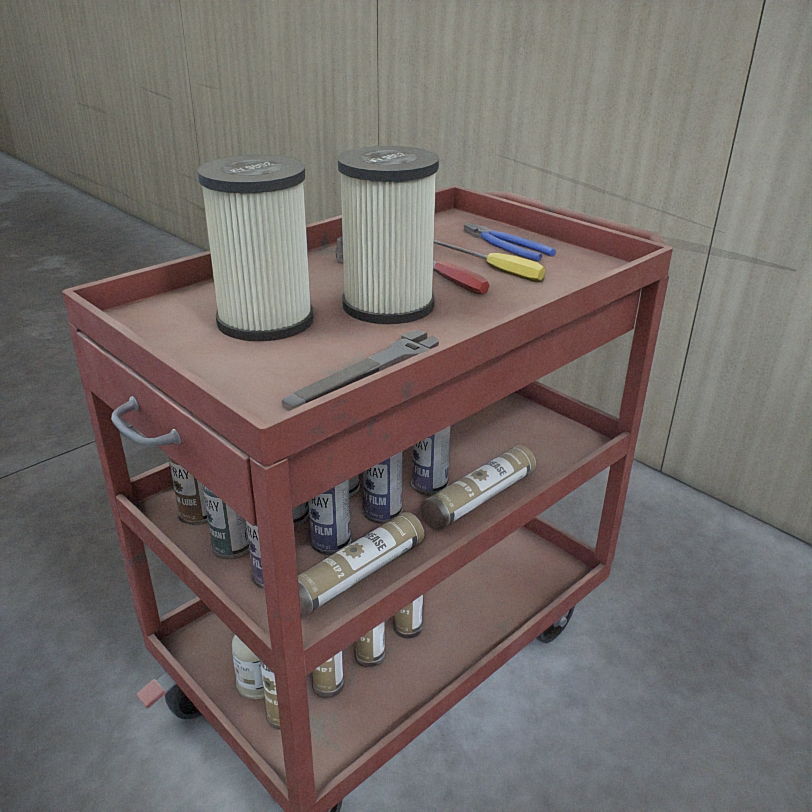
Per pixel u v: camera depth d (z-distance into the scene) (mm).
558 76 2068
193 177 3657
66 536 2031
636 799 1427
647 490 2216
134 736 1531
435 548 1255
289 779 1151
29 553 1975
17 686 1629
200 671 1452
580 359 2353
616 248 1367
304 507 1295
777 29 1650
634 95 1933
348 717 1370
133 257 3751
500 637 1527
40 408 2570
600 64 1970
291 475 919
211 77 3257
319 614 1132
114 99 3960
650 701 1609
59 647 1718
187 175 3692
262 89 3031
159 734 1535
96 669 1668
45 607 1819
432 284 1269
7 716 1567
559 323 1142
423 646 1507
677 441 2203
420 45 2375
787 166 1732
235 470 893
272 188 988
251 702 1395
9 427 2471
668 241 2005
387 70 2511
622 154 2013
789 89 1674
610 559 1642
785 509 2033
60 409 2565
